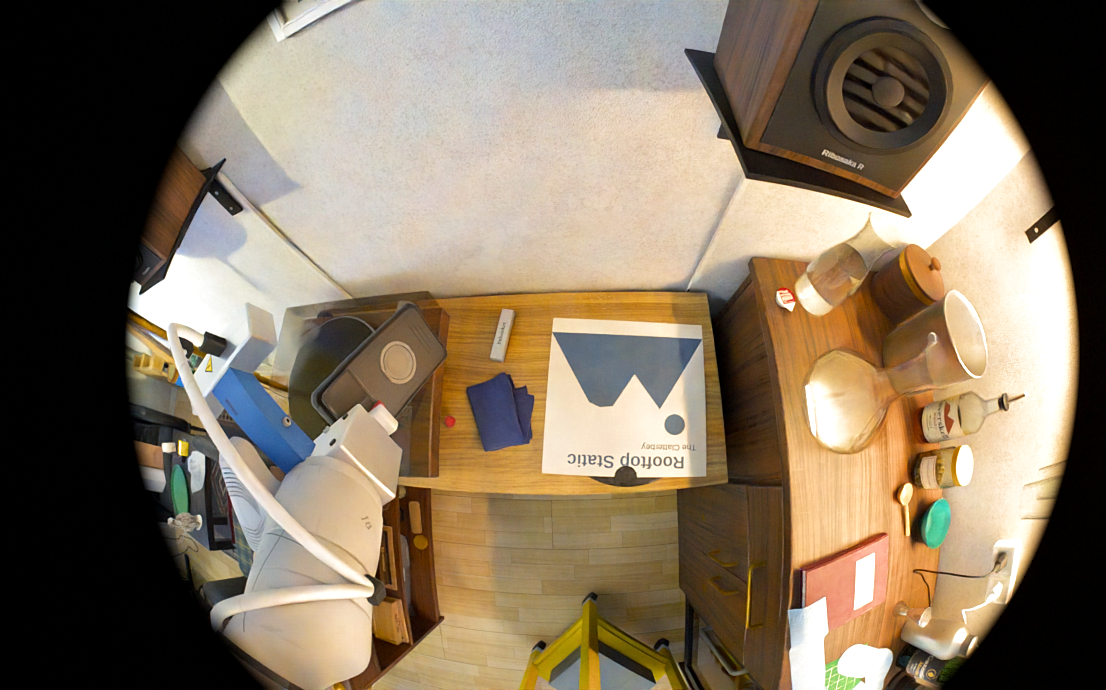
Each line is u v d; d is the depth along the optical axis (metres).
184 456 0.724
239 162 0.250
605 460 0.629
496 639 1.053
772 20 0.115
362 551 0.129
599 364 0.688
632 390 0.673
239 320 0.115
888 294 0.543
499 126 0.348
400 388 0.298
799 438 0.498
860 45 0.090
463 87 0.284
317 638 0.067
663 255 0.644
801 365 0.537
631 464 0.628
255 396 0.128
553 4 0.202
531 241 0.587
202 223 0.309
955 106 0.089
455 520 1.217
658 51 0.258
